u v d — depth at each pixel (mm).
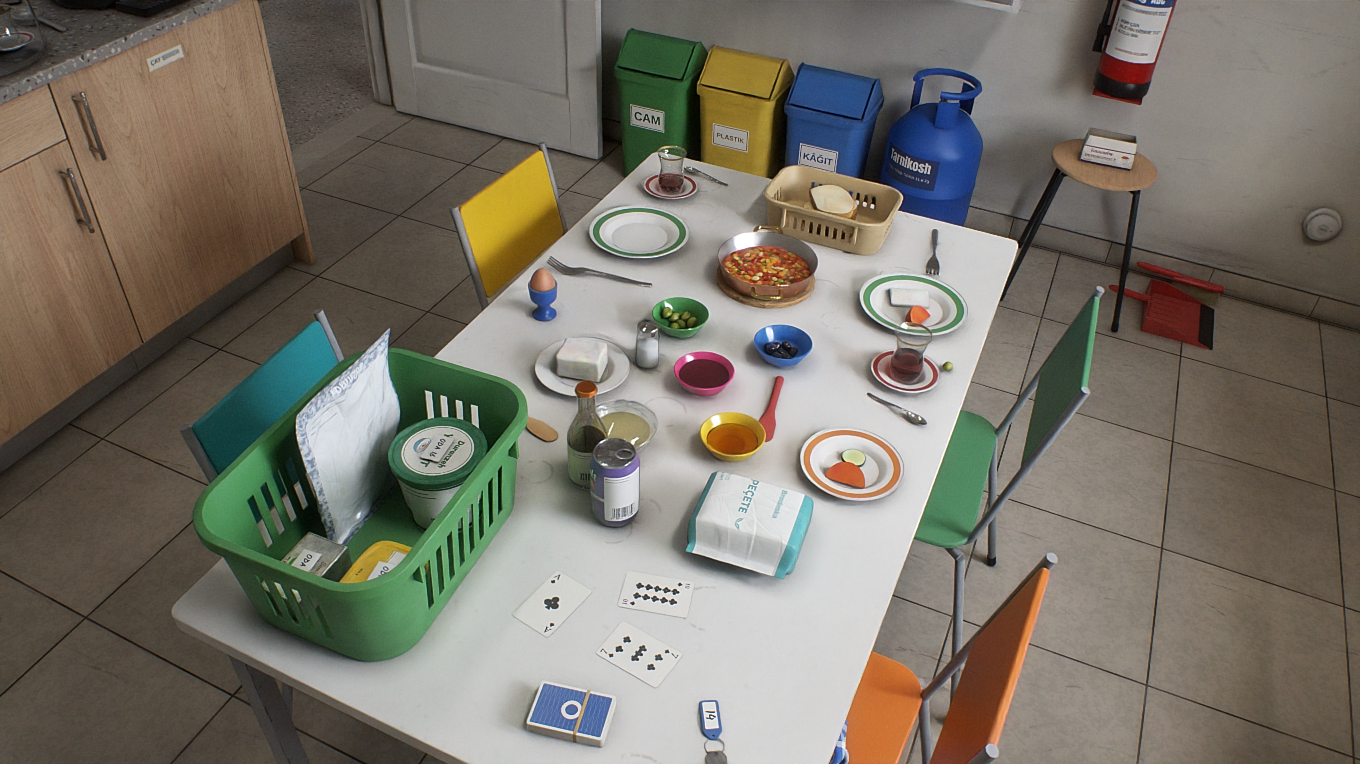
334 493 1249
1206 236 3128
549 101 3661
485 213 1904
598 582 1263
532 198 2027
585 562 1287
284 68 4324
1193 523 2407
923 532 1752
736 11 3360
